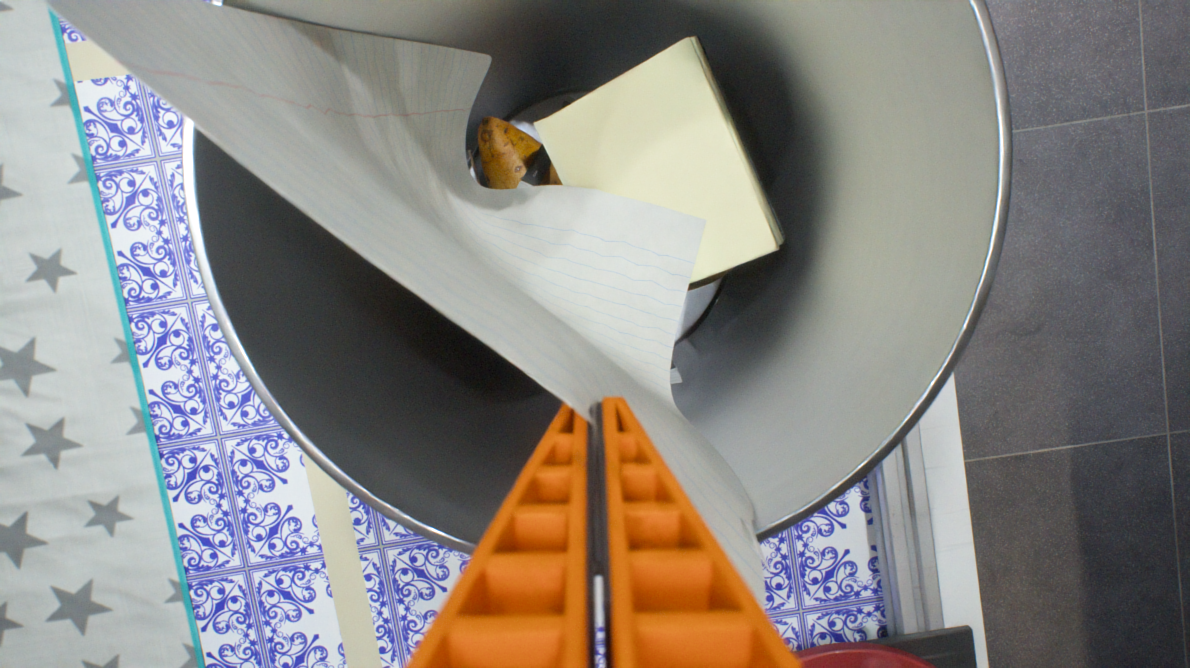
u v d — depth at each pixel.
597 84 0.468
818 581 0.516
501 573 0.084
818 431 0.241
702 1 0.315
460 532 0.212
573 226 0.366
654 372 0.340
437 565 0.512
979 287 0.196
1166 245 1.301
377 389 0.266
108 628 0.512
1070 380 1.323
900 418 0.207
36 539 0.505
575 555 0.085
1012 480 1.339
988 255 0.195
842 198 0.304
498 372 0.407
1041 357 1.318
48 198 0.484
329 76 0.233
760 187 0.349
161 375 0.497
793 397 0.278
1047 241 1.298
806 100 0.312
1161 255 1.303
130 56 0.106
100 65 0.477
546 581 0.084
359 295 0.299
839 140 0.297
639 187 0.355
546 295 0.349
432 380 0.320
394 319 0.327
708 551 0.085
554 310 0.341
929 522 0.481
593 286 0.361
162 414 0.499
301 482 0.505
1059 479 1.340
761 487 0.233
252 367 0.196
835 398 0.249
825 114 0.301
